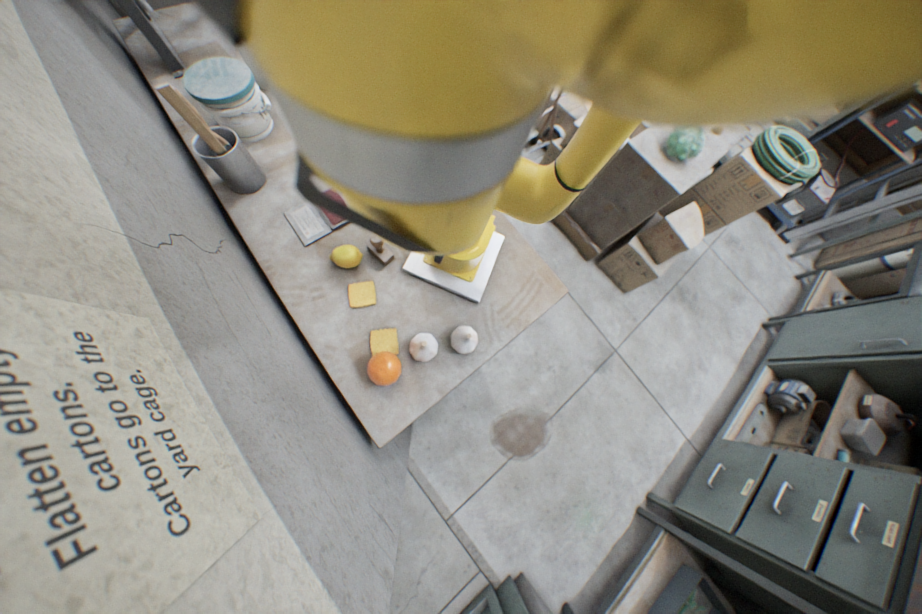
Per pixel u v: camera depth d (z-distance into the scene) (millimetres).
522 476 1277
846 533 740
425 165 54
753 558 894
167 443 154
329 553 218
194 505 145
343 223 575
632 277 1556
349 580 216
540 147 1800
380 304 546
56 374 124
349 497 309
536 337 1499
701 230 1328
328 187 606
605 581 1194
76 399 125
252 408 255
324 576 196
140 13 525
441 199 66
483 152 56
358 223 92
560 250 1697
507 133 54
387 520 356
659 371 1562
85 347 144
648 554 1100
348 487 323
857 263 1773
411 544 1125
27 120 207
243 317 363
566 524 1243
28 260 144
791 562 772
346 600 199
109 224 226
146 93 612
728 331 1737
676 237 1266
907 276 1323
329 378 551
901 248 1502
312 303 525
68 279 160
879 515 723
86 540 98
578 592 1165
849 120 1628
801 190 1905
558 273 1644
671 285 1767
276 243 548
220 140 486
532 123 60
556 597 1146
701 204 1391
